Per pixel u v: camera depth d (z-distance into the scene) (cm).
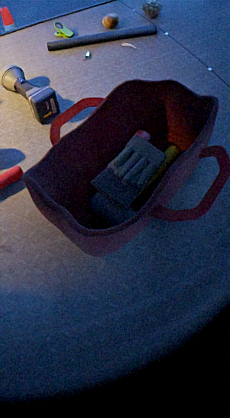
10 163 79.0
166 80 60.8
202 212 32.0
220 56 81.1
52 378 28.6
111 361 28.1
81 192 62.3
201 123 52.9
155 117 67.0
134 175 51.4
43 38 134.2
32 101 83.9
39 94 84.9
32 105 85.2
